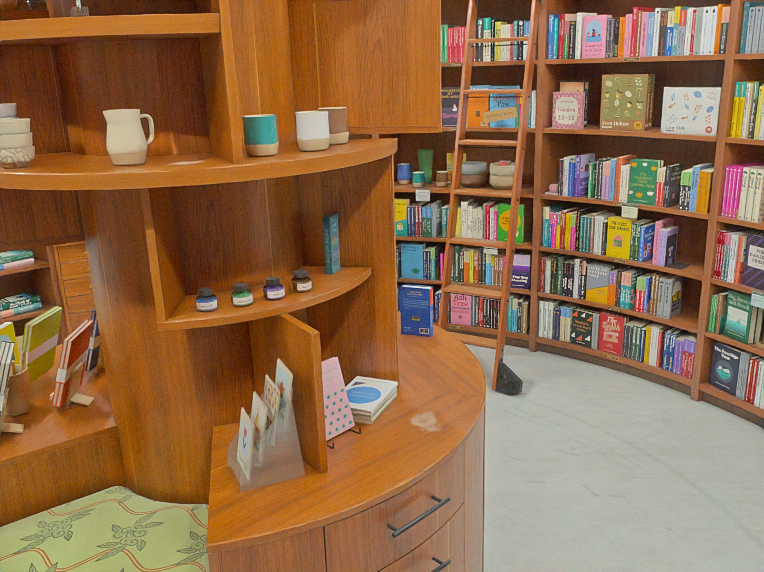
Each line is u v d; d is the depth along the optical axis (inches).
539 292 177.13
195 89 70.32
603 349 170.46
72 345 86.70
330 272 81.59
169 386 79.02
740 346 142.36
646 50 146.86
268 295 73.00
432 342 102.33
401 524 69.72
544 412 151.18
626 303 163.35
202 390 79.17
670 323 155.36
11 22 59.80
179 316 69.54
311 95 79.99
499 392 160.89
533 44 153.42
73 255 168.80
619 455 134.06
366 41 77.44
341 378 78.29
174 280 71.72
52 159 71.53
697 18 137.77
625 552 108.00
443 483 74.00
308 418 70.46
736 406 146.74
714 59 136.10
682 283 158.02
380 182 80.95
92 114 71.95
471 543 83.43
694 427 143.08
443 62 172.81
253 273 77.97
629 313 162.75
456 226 183.55
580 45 156.47
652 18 144.52
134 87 69.60
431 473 71.78
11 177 62.85
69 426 86.22
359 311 85.96
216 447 76.13
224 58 60.69
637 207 155.31
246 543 61.42
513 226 156.78
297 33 78.22
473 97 161.07
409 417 81.09
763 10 127.43
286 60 77.64
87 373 101.16
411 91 78.32
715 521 114.38
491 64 167.80
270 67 74.93
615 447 136.83
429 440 76.05
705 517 115.44
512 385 158.28
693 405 151.95
